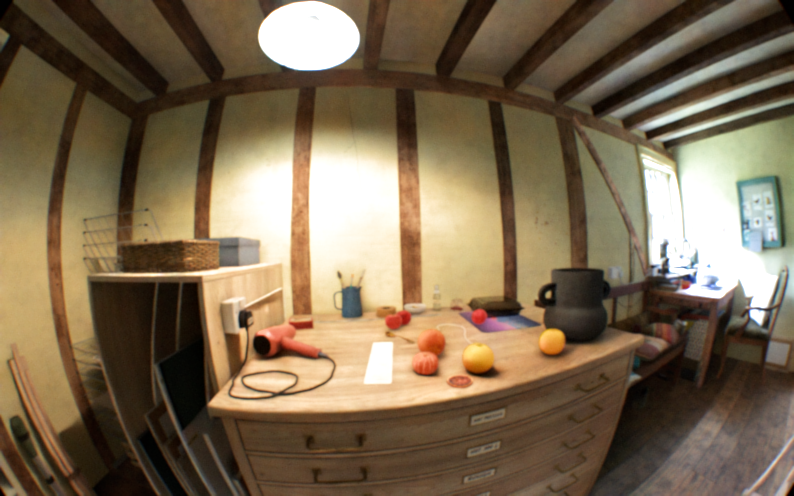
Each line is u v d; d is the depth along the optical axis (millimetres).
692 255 1652
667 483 476
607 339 643
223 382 532
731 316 1085
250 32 904
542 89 1472
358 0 827
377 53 1125
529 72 1205
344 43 698
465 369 602
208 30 792
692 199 1648
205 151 1128
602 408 586
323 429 453
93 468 418
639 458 738
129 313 598
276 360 662
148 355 662
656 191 1885
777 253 610
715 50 393
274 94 1193
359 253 1278
